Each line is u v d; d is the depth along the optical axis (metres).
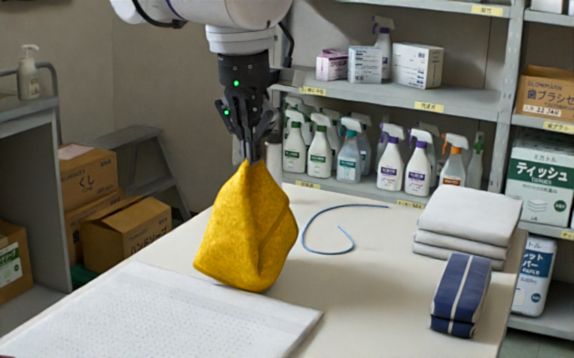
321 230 1.201
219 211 0.950
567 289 2.402
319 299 0.956
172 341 0.819
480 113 2.016
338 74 2.361
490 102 2.136
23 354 0.758
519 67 2.288
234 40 0.848
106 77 3.066
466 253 1.076
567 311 2.238
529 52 2.277
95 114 3.043
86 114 2.981
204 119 2.960
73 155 2.486
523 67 2.290
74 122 2.912
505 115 1.981
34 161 2.109
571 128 1.906
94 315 0.863
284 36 2.638
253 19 0.655
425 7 1.984
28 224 2.224
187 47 2.880
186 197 3.143
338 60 2.339
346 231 1.202
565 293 2.371
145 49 2.980
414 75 2.298
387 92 2.190
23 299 2.188
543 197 2.025
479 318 0.887
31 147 2.095
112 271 1.004
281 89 2.285
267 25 0.679
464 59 2.388
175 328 0.849
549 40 2.231
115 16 2.996
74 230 2.362
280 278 1.014
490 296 0.980
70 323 0.838
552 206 2.021
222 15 0.657
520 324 2.174
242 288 0.956
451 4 1.947
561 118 1.931
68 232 2.330
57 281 2.250
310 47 2.635
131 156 3.141
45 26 2.610
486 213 1.130
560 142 2.110
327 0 2.541
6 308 2.119
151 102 3.058
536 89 1.938
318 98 2.691
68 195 2.348
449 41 2.391
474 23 2.330
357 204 1.326
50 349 0.776
